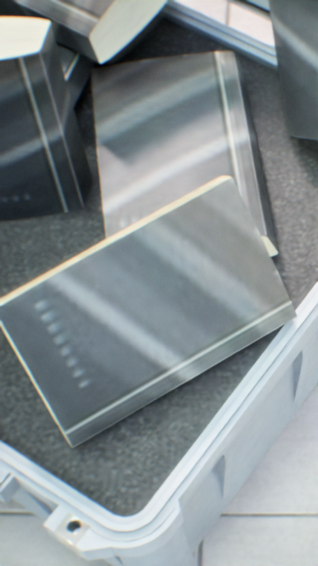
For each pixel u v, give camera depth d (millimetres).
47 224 1003
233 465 1001
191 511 966
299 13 950
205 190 887
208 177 966
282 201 1006
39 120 913
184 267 887
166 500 883
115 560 984
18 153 939
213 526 1047
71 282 862
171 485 888
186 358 903
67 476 903
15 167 951
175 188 961
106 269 869
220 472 972
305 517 1049
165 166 972
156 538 875
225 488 1006
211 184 895
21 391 936
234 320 910
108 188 967
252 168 975
